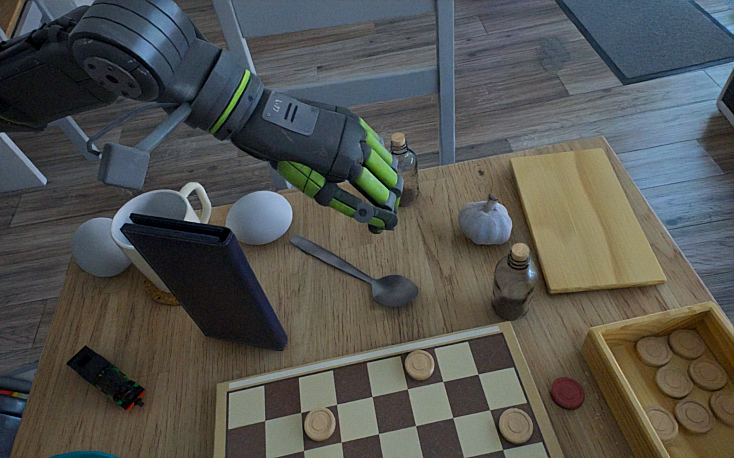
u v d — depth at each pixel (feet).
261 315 1.562
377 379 1.624
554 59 6.588
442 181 2.177
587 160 2.094
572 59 6.548
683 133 5.532
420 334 1.744
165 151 6.291
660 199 5.019
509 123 5.940
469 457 1.455
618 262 1.781
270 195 1.971
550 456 1.436
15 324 4.930
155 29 1.160
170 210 1.936
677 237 4.730
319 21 2.837
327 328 1.797
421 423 1.526
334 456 1.496
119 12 1.132
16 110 1.554
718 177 5.111
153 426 1.651
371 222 1.373
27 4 5.913
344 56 7.171
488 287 1.830
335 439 1.525
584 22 6.986
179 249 1.344
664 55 6.353
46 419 1.709
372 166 1.401
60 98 1.418
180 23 1.212
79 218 5.723
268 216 1.927
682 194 5.028
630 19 6.902
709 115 5.655
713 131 5.501
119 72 1.155
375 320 1.796
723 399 1.474
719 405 1.465
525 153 2.227
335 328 1.793
